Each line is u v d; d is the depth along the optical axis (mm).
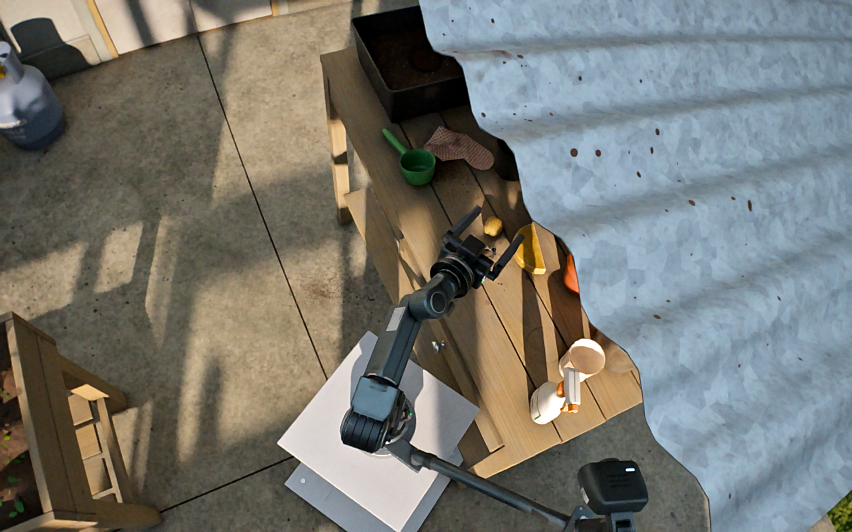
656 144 366
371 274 2197
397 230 1404
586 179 343
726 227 354
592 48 384
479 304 1269
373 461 1120
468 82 337
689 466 271
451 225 1344
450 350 1270
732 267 354
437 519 1907
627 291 319
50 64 2218
